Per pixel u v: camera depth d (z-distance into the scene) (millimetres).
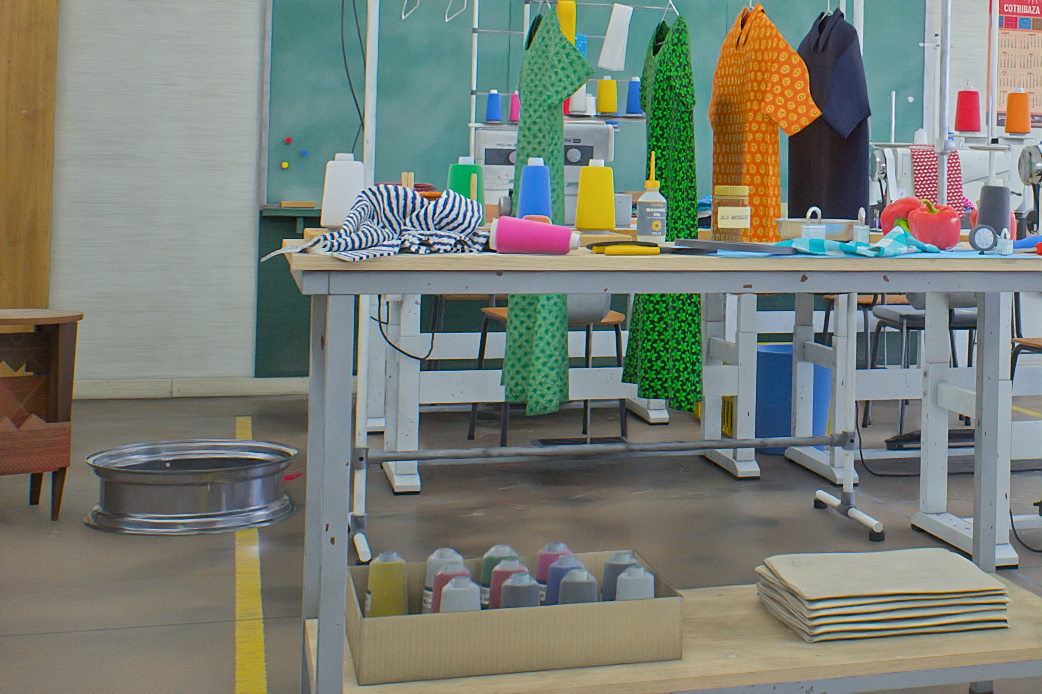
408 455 4089
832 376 5082
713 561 4011
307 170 6804
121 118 6584
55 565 3833
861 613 2563
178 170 6653
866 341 6351
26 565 3827
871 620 2577
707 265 2340
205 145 6689
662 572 3889
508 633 2336
